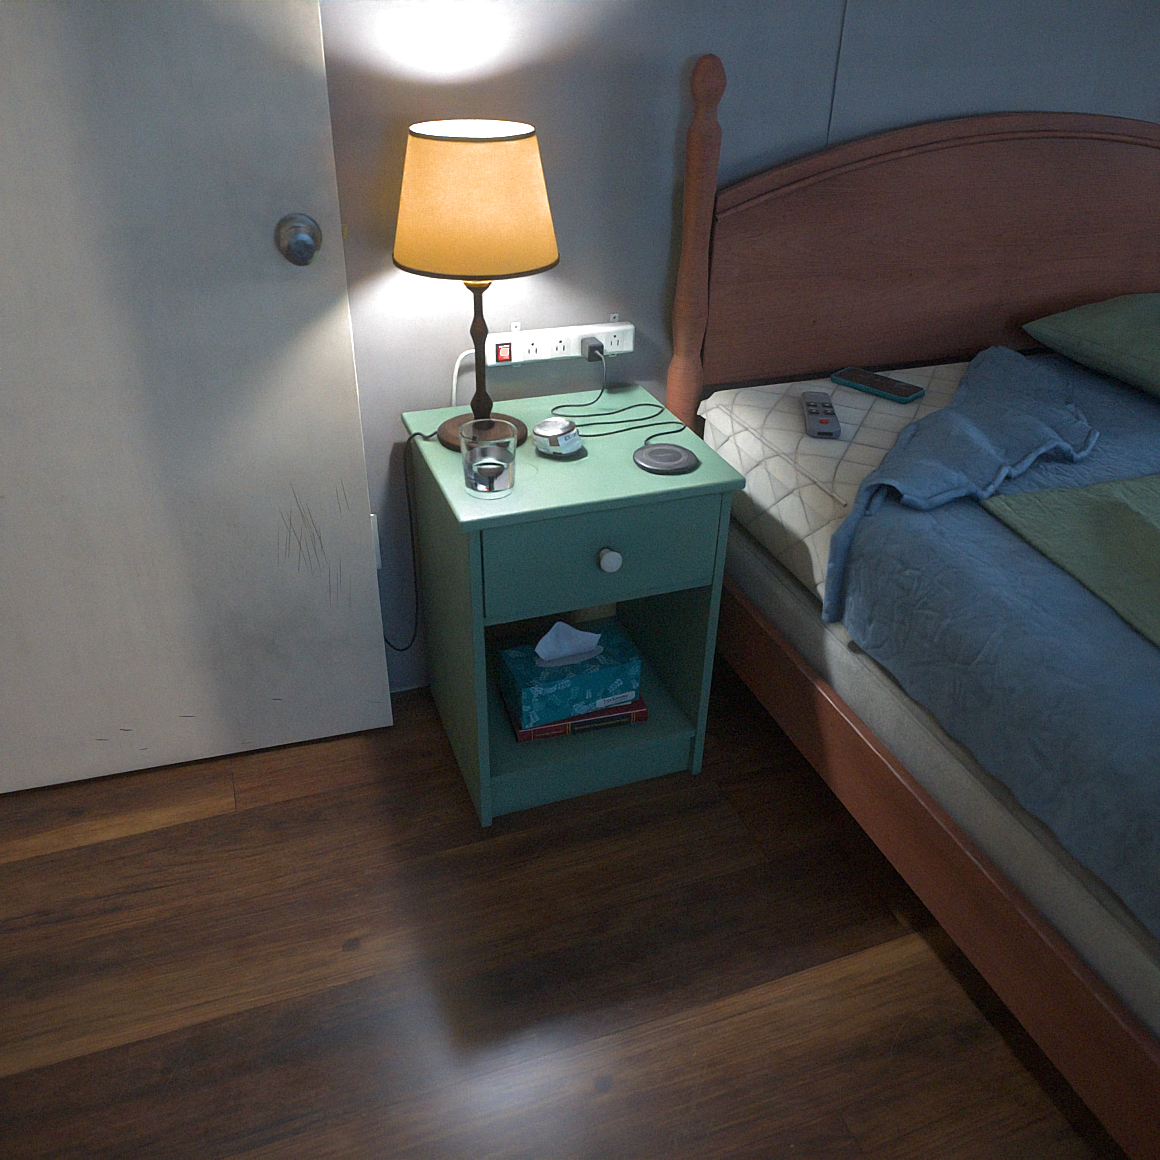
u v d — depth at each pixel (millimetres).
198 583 1587
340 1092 1258
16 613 1520
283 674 1726
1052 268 1917
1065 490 1404
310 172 1323
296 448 1520
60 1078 1261
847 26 1588
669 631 1763
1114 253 1953
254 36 1222
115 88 1206
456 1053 1308
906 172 1696
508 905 1520
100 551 1510
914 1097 1267
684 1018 1360
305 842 1620
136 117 1229
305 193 1335
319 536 1609
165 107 1233
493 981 1404
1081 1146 1214
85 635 1574
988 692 1144
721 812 1699
